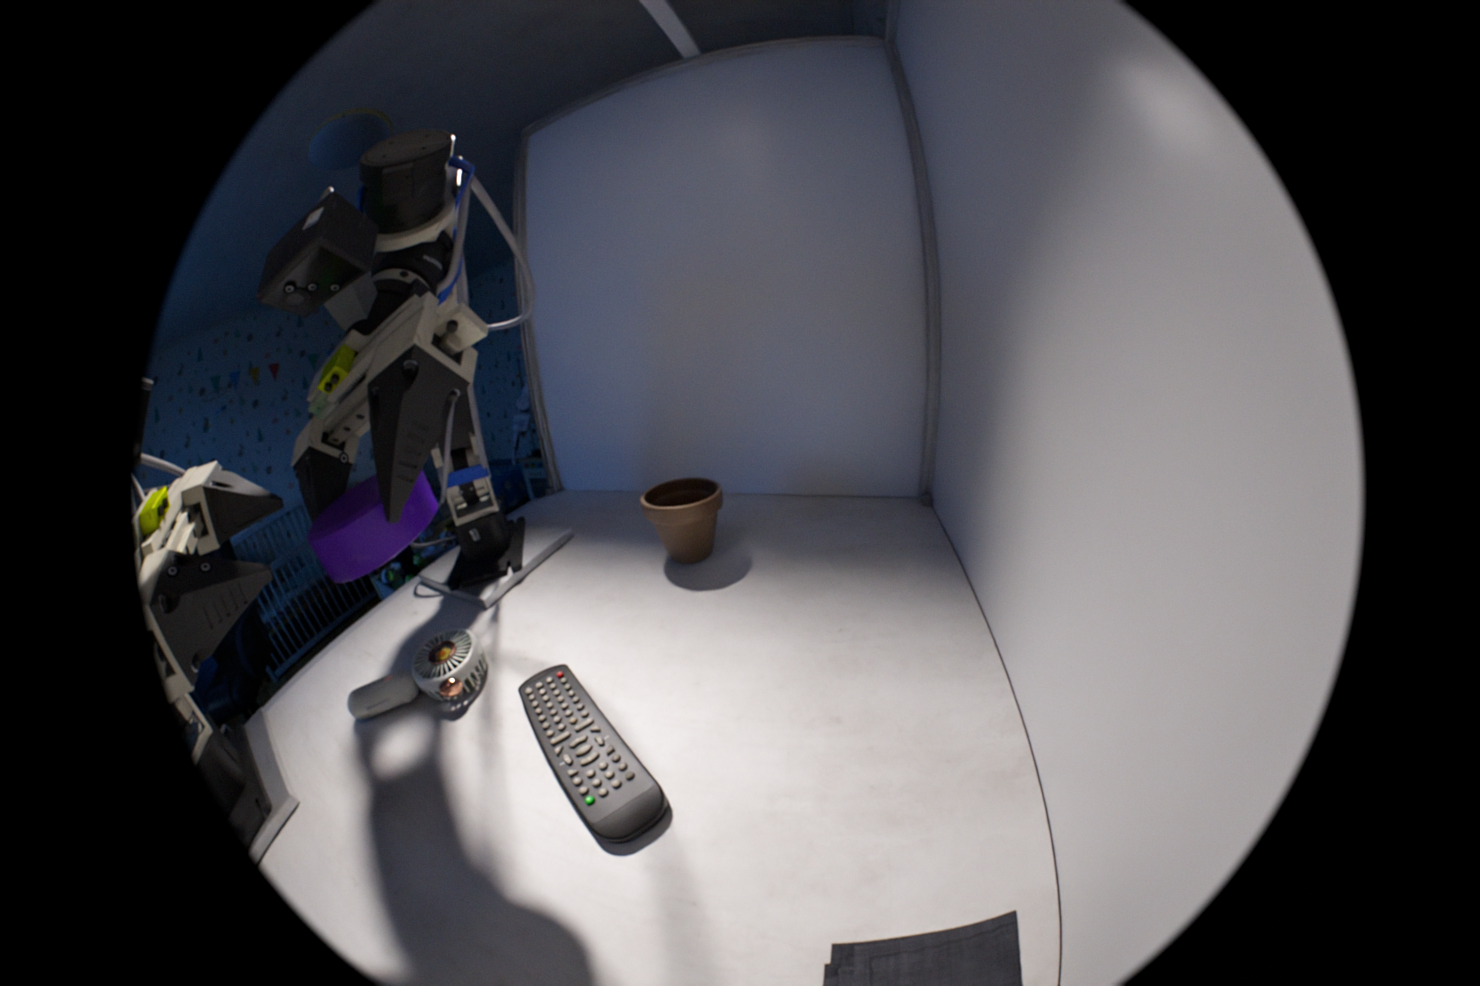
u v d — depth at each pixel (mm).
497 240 2106
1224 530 61
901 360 565
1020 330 256
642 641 363
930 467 603
